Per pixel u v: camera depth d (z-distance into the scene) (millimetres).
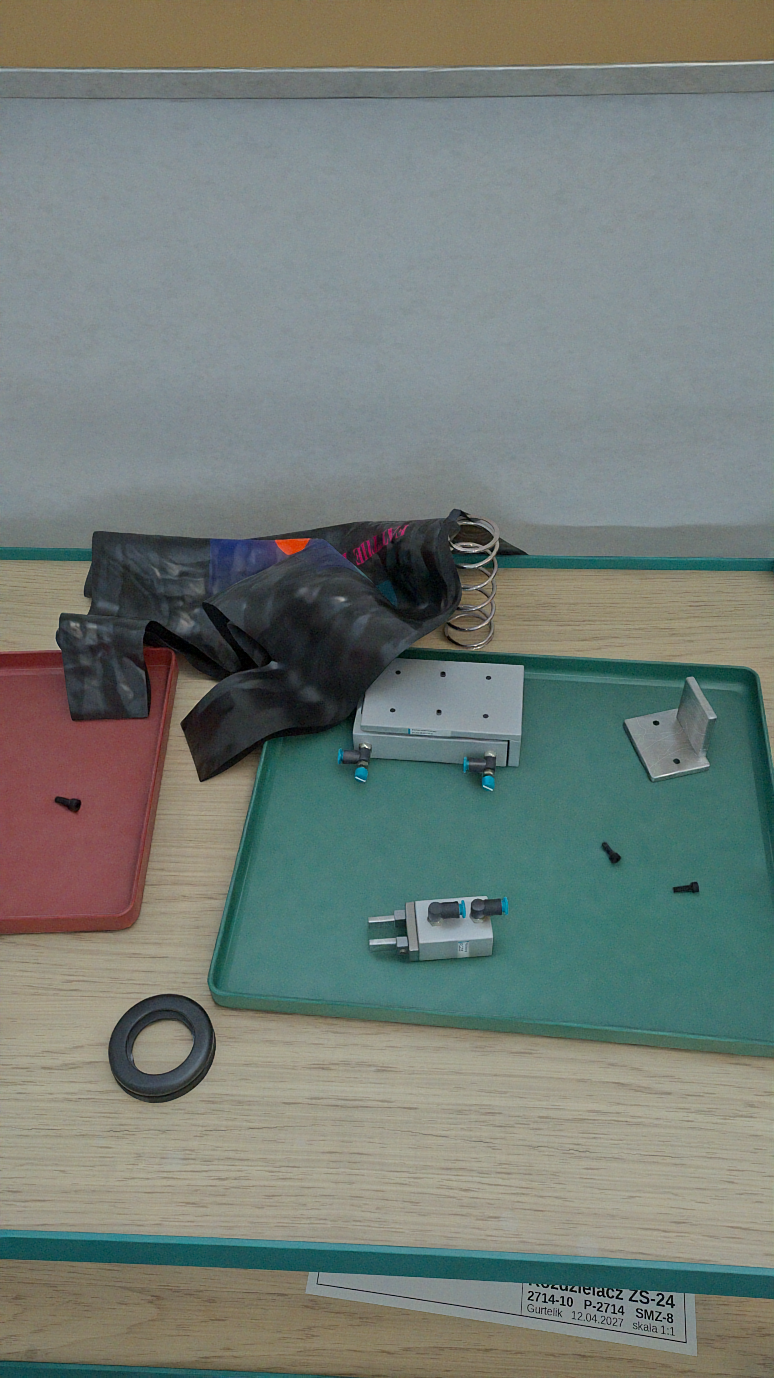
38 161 778
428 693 803
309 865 753
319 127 750
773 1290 590
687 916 719
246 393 906
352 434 930
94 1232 595
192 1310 867
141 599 916
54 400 922
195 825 781
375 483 967
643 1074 654
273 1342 851
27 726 844
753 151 747
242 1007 681
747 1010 676
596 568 948
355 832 770
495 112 737
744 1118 636
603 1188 613
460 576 947
